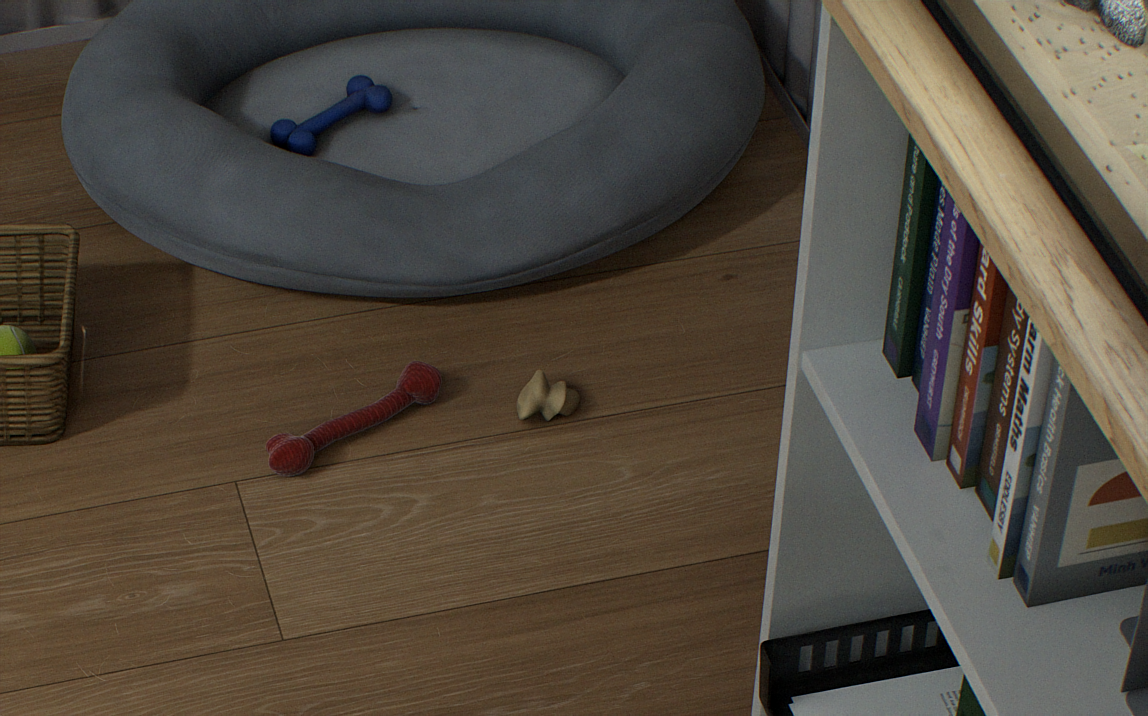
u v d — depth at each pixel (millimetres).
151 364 2874
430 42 3160
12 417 2756
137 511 2718
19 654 2587
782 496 2275
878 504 2054
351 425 2764
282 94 3096
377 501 2718
